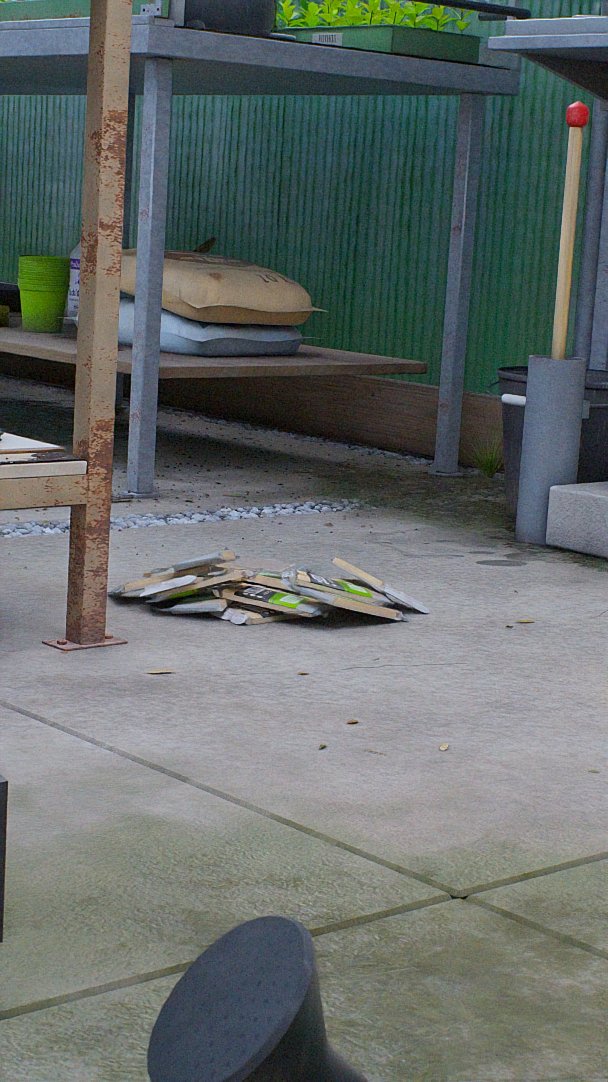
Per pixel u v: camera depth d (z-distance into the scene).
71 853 1.593
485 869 1.613
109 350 2.257
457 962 1.411
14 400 4.847
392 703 2.130
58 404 4.817
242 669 2.243
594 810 1.790
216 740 1.946
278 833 1.673
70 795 1.744
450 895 1.561
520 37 3.350
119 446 4.105
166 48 3.274
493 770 1.899
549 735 2.037
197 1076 0.649
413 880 1.577
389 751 1.943
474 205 3.866
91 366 2.248
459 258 3.867
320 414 4.485
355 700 2.133
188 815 1.707
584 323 3.816
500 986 1.372
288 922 0.677
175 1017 0.681
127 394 5.037
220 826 1.683
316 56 3.487
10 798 1.725
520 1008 1.336
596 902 1.551
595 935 1.480
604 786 1.867
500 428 4.069
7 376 5.480
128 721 1.996
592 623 2.608
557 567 3.004
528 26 3.355
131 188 4.715
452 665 2.323
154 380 3.423
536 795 1.826
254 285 3.772
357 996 1.340
